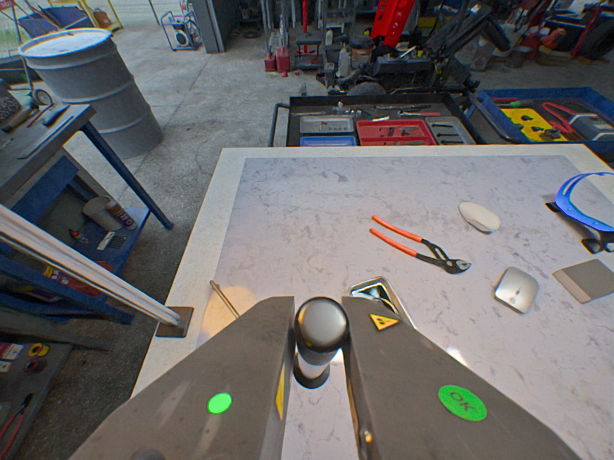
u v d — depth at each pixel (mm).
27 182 860
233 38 4416
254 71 3485
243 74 3433
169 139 2501
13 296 1155
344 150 815
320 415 392
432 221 622
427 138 1009
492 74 3182
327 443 371
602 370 417
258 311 91
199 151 2359
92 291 1255
